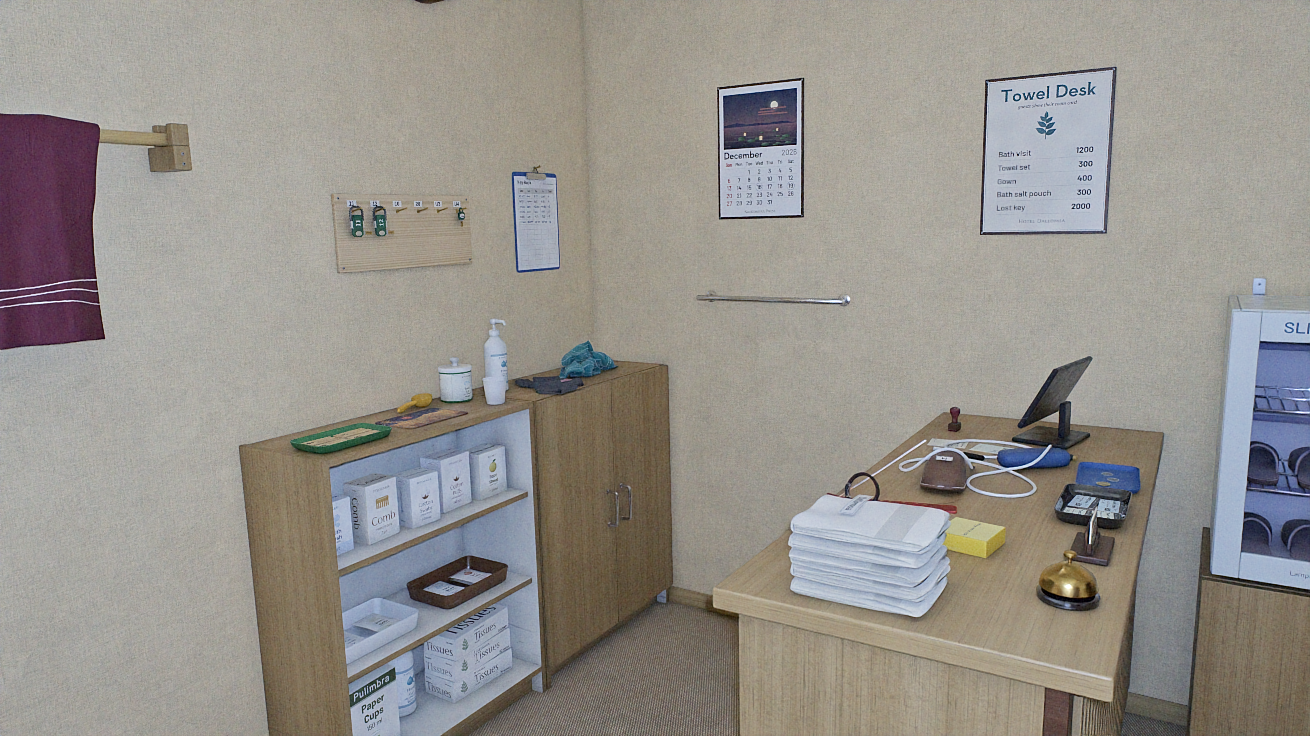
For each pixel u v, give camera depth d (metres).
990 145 2.384
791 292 2.764
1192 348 2.209
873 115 2.544
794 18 2.625
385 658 2.089
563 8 2.928
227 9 1.943
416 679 2.514
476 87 2.610
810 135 2.654
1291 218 2.063
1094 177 2.263
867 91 2.543
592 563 2.726
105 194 1.754
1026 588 1.346
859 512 1.366
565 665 2.742
